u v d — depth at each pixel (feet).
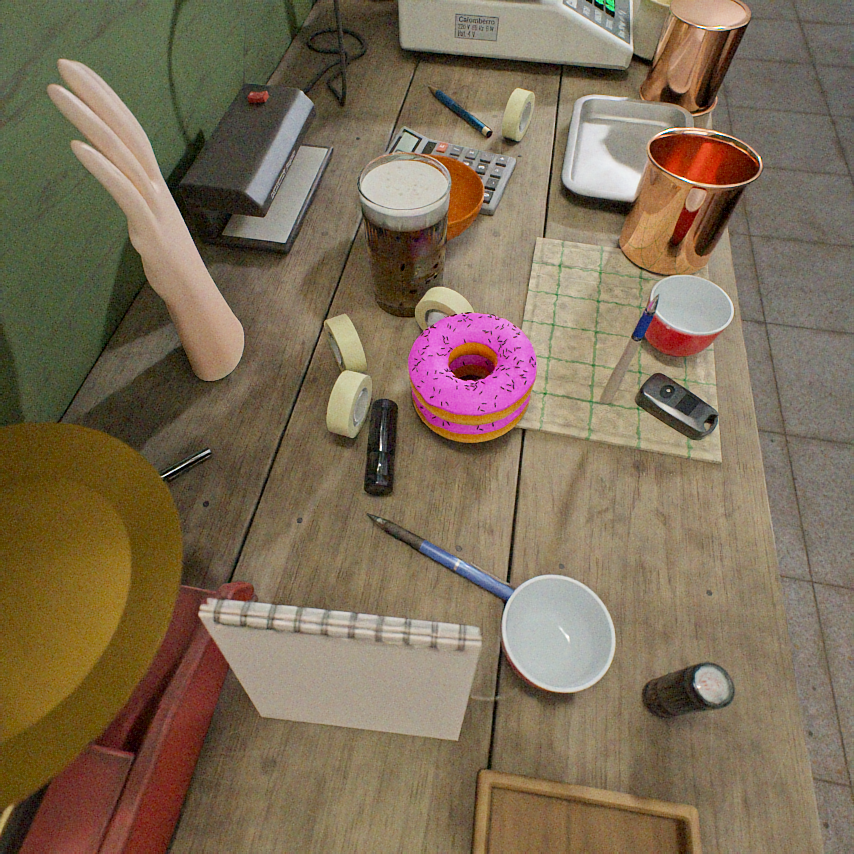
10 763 0.701
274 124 1.962
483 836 1.058
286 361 1.742
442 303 1.624
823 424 4.925
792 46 8.355
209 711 1.179
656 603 1.353
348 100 2.511
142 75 1.768
